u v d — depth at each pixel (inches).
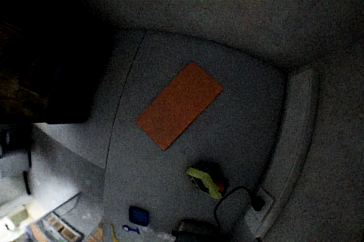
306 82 9.99
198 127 17.12
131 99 17.63
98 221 59.30
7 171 36.45
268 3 6.63
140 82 17.43
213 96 16.62
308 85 9.65
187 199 17.68
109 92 17.85
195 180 15.17
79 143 18.71
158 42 16.99
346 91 5.29
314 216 5.71
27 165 57.86
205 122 17.03
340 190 4.31
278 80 15.89
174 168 17.60
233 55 16.29
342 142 5.46
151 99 17.42
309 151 9.43
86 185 58.23
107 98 17.91
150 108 17.29
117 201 18.63
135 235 18.83
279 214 10.13
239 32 12.54
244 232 13.90
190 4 10.37
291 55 11.63
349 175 3.92
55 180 61.03
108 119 18.03
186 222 17.09
